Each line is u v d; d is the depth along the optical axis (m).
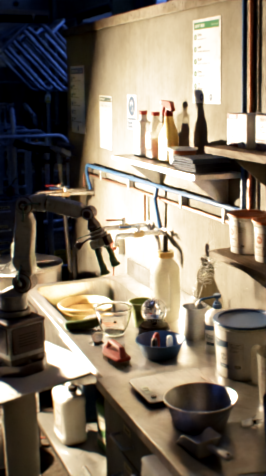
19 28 7.059
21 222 2.695
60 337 3.242
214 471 1.847
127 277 3.841
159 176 3.413
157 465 1.981
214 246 2.967
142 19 3.479
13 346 2.682
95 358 2.687
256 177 2.412
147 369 2.531
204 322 2.881
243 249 2.431
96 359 2.677
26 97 16.550
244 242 2.424
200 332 2.875
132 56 3.642
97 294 3.787
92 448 3.376
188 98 3.087
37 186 5.948
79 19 16.281
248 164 2.391
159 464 1.986
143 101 3.552
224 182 2.817
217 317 2.490
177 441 1.967
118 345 2.602
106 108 4.050
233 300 2.850
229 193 2.816
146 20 3.443
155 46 3.368
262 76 2.531
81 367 2.821
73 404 3.365
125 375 2.477
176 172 2.761
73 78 4.588
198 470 1.852
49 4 17.059
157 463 1.992
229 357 2.426
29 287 2.725
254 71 2.578
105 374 2.536
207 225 3.011
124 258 3.970
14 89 16.278
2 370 2.709
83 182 4.469
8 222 6.526
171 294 3.374
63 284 3.700
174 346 2.639
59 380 2.692
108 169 3.976
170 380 2.390
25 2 15.804
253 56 2.576
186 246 3.217
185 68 3.092
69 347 3.142
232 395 2.138
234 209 2.717
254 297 2.697
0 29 15.762
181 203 3.163
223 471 1.846
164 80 3.302
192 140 3.082
